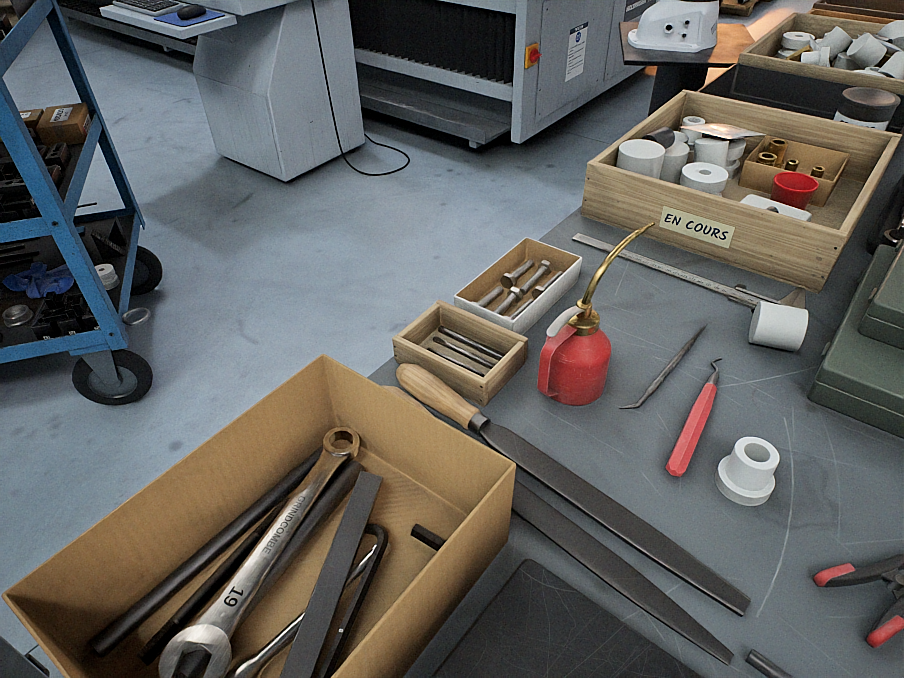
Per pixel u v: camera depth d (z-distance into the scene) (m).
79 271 1.472
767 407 0.602
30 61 4.224
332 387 0.544
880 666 0.424
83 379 1.706
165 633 0.438
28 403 1.823
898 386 0.557
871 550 0.488
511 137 2.748
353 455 0.545
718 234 0.766
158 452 1.675
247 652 0.437
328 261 2.339
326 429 0.568
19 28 1.373
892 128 1.065
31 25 1.451
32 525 1.515
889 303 0.582
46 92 3.767
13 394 1.852
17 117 1.251
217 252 2.403
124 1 2.363
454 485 0.503
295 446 0.541
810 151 0.930
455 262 2.315
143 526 0.438
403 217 2.568
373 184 2.789
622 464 0.555
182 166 2.969
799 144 0.934
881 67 1.122
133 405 1.807
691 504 0.523
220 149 2.965
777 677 0.413
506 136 3.036
